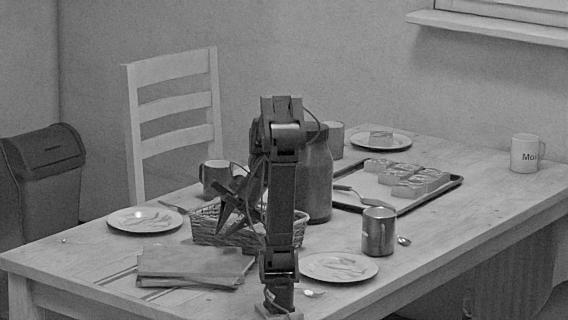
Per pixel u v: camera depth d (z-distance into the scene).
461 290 4.664
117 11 5.329
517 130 4.421
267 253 2.942
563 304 3.896
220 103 5.119
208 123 4.648
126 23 5.314
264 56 4.956
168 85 5.251
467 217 3.650
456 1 4.465
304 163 3.512
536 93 4.356
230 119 5.106
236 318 2.969
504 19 4.384
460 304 4.677
